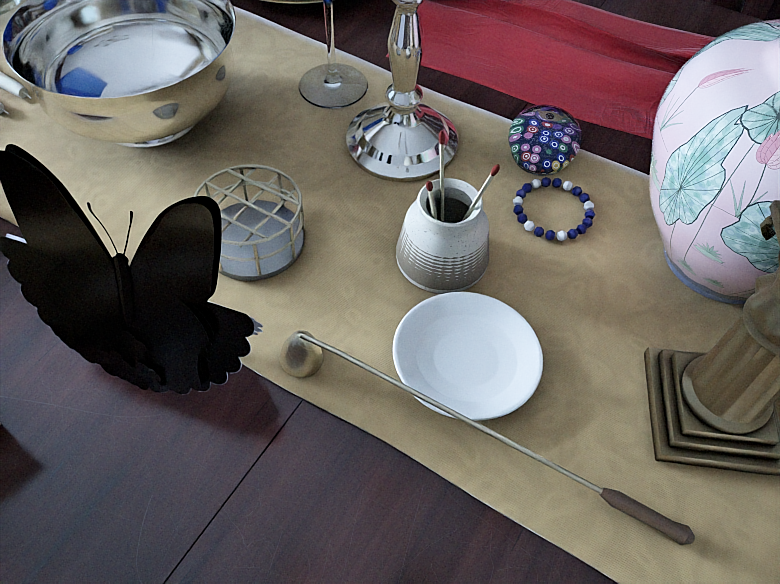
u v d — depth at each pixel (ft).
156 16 2.372
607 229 2.080
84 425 1.671
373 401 1.720
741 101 1.483
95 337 1.650
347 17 2.688
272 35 2.588
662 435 1.654
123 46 2.375
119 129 1.996
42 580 1.464
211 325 1.513
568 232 2.037
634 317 1.896
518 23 2.674
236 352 1.534
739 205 1.496
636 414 1.725
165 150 2.222
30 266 1.604
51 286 1.583
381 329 1.847
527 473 1.623
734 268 1.660
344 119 2.332
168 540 1.519
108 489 1.581
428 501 1.588
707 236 1.630
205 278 1.402
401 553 1.519
